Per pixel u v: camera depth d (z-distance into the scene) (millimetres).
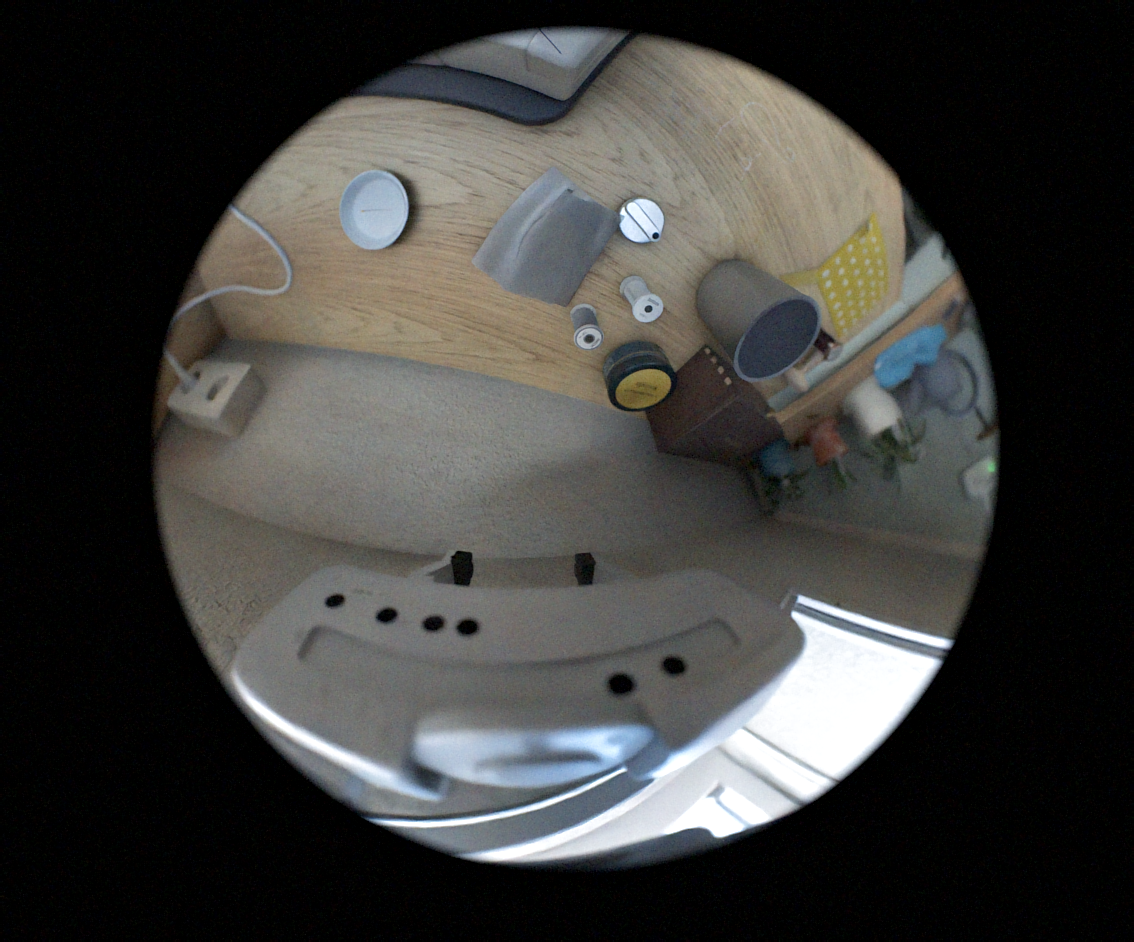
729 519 466
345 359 197
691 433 279
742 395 219
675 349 266
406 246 115
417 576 80
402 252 118
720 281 151
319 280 98
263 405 107
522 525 236
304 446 136
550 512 260
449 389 266
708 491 466
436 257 134
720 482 521
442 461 222
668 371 239
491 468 249
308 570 77
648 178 91
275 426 115
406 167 54
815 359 231
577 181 96
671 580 87
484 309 196
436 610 56
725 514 465
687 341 253
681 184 91
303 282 88
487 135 52
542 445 300
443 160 61
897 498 207
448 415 250
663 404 324
